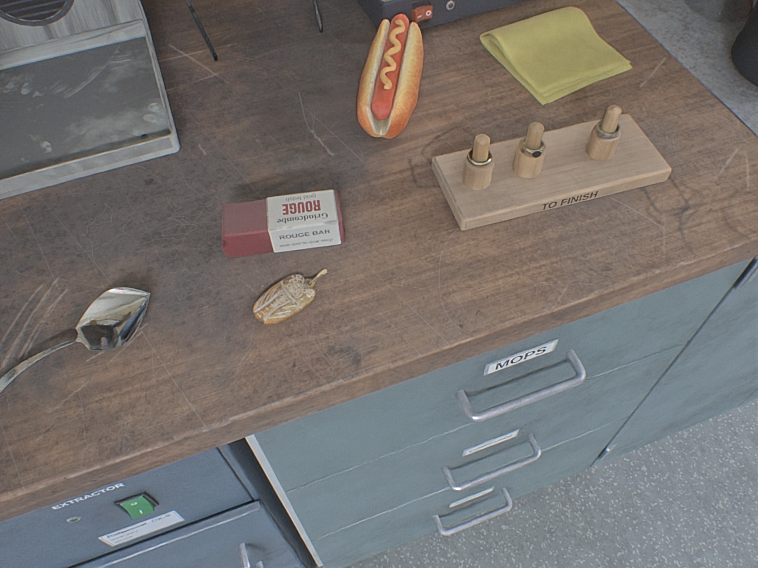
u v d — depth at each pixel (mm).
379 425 632
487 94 635
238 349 473
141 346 476
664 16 708
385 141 599
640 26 698
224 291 504
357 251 524
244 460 666
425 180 569
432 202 554
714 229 531
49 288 509
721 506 1267
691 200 550
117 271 517
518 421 795
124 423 441
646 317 665
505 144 571
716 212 541
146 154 583
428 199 556
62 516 571
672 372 878
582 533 1244
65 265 522
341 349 472
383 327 482
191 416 443
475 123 611
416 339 476
